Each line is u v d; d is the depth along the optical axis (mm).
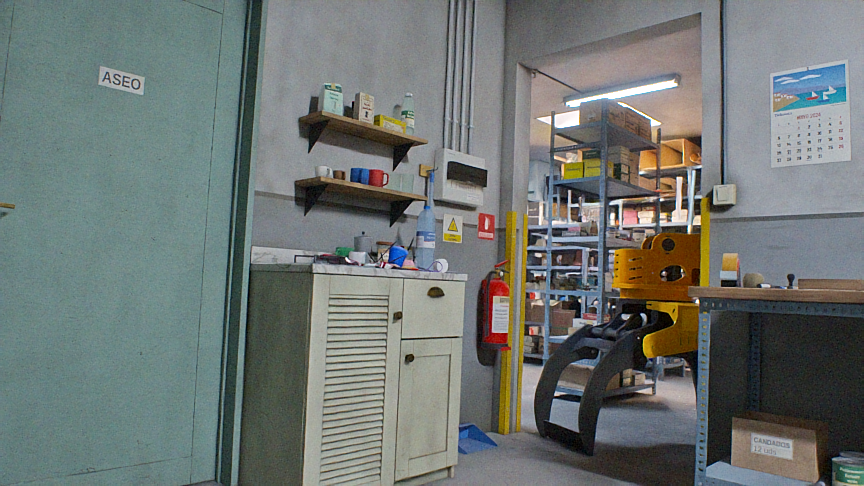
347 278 2201
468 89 3399
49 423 1989
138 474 2191
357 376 2238
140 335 2213
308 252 2604
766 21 2579
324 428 2119
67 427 2028
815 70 2424
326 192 2694
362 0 2860
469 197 3272
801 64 2466
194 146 2375
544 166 9532
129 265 2191
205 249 2399
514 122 3545
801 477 2004
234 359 2380
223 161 2460
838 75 2362
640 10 3018
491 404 3493
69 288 2045
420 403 2463
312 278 2102
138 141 2220
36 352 1968
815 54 2430
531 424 3715
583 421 3026
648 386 4919
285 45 2555
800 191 2436
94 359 2097
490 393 3488
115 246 2157
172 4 2316
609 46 3257
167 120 2299
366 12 2877
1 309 1899
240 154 2485
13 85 1931
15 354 1924
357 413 2228
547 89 6090
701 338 2087
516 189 3535
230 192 2480
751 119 2596
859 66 2313
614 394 4504
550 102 6510
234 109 2498
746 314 2549
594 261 6975
